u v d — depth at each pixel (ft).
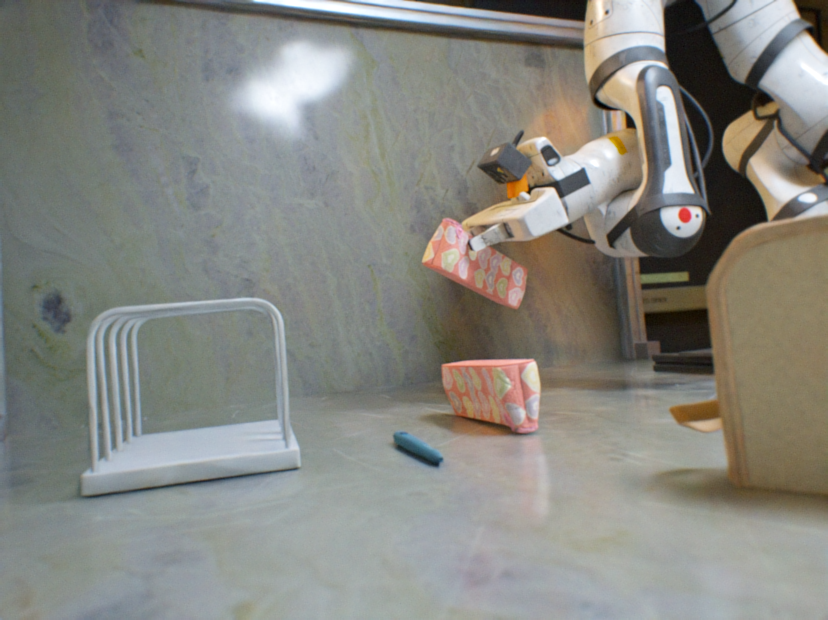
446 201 5.088
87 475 2.021
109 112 4.223
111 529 1.649
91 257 4.115
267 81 4.624
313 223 4.665
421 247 4.975
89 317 4.084
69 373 4.021
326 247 4.688
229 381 4.362
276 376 2.533
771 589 1.018
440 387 4.353
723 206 7.598
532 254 5.352
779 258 1.506
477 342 5.093
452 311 5.032
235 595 1.153
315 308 4.621
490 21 5.250
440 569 1.183
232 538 1.475
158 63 4.360
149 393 4.176
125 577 1.299
